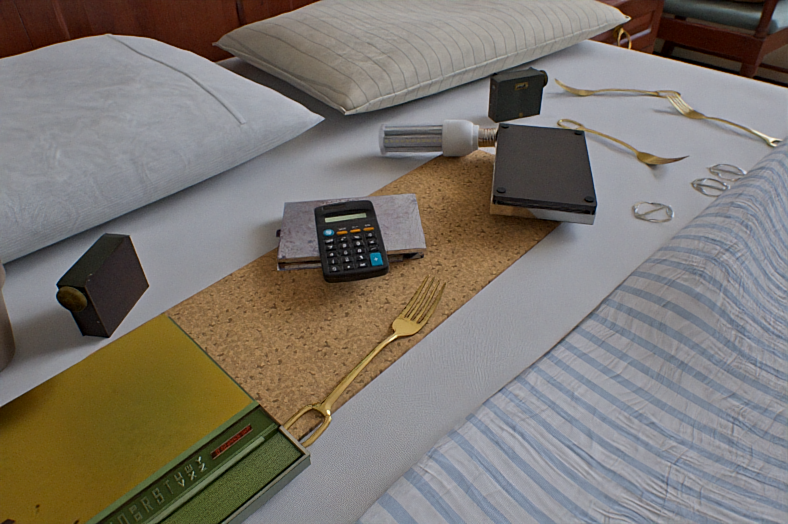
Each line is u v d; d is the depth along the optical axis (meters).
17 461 0.381
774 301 0.500
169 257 0.607
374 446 0.412
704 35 1.609
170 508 0.351
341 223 0.583
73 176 0.576
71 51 0.797
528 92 0.829
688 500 0.340
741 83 0.915
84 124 0.613
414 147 0.749
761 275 0.515
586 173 0.636
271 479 0.372
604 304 0.511
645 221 0.625
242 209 0.678
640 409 0.419
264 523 0.369
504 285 0.549
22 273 0.595
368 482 0.390
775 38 1.559
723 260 0.508
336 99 0.793
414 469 0.333
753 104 0.860
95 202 0.590
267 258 0.592
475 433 0.368
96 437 0.394
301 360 0.477
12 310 0.548
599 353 0.467
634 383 0.440
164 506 0.353
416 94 0.849
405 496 0.315
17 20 0.901
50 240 0.584
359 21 0.922
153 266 0.596
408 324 0.503
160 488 0.363
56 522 0.346
